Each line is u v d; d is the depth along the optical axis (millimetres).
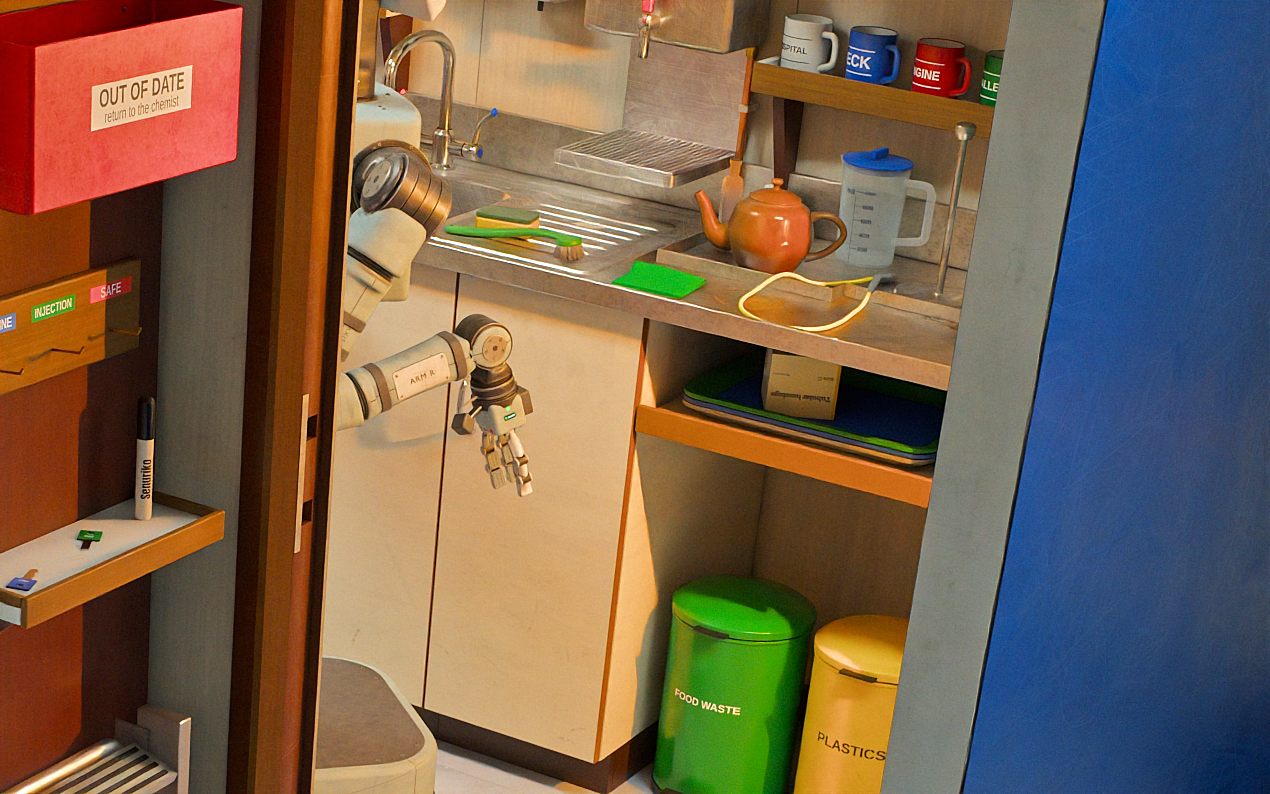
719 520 4621
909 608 4697
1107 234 1175
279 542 2789
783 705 4420
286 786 2934
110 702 2876
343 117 2636
